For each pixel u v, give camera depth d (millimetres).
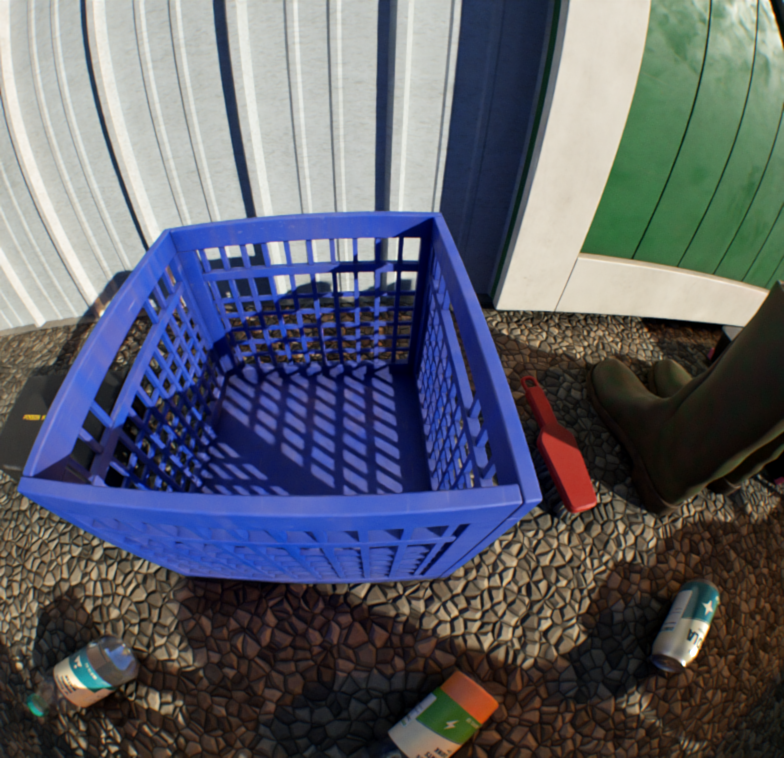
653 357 635
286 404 536
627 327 691
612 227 528
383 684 312
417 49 369
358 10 319
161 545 248
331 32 342
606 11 233
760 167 364
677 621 290
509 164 511
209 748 244
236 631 340
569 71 317
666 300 632
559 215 494
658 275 580
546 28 323
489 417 224
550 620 351
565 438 459
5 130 307
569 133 388
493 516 184
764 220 454
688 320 729
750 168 374
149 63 328
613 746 231
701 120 338
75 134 377
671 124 361
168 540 220
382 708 294
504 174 526
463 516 178
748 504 417
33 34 185
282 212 568
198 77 367
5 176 378
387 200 554
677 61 271
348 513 167
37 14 154
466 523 190
